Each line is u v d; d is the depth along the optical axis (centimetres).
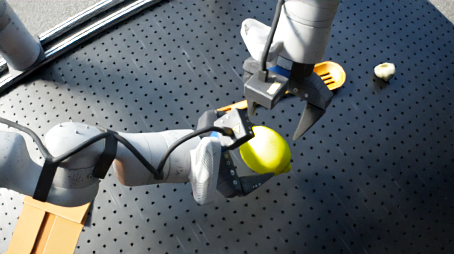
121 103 79.4
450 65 78.8
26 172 39.8
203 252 65.9
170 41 85.3
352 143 72.5
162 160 44.4
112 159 41.6
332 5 41.3
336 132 73.6
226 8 88.5
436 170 68.9
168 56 83.6
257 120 75.7
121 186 71.8
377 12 86.0
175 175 48.0
